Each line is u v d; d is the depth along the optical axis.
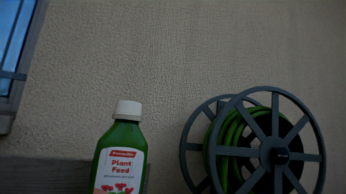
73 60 0.577
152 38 0.681
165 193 0.617
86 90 0.578
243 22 0.851
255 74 0.831
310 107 0.928
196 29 0.755
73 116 0.555
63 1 0.591
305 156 0.577
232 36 0.816
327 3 1.117
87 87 0.580
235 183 0.513
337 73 1.049
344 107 1.026
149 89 0.649
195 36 0.748
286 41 0.936
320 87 0.978
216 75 0.756
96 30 0.615
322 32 1.056
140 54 0.656
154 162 0.619
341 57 1.086
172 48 0.704
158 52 0.681
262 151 0.520
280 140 0.549
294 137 0.573
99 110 0.583
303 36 0.990
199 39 0.753
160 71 0.673
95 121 0.574
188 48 0.728
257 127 0.527
